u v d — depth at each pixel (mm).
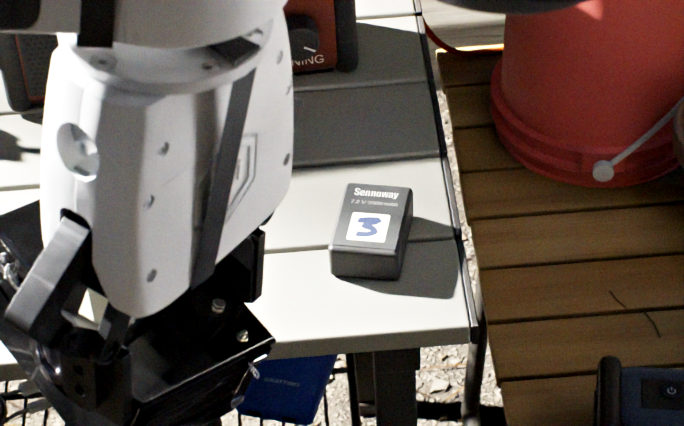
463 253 919
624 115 1308
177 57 572
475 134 1410
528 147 1360
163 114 566
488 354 1853
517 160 1379
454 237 933
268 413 1387
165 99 564
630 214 1325
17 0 533
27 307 594
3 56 999
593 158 1325
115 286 605
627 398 1091
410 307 889
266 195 654
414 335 878
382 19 1089
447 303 890
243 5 543
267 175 647
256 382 1407
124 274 599
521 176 1366
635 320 1238
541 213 1336
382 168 976
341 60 1034
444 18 2158
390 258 892
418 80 1040
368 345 880
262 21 555
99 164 589
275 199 662
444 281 902
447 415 1785
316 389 1398
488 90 1454
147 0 530
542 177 1364
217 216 618
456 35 2166
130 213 581
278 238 935
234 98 580
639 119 1313
